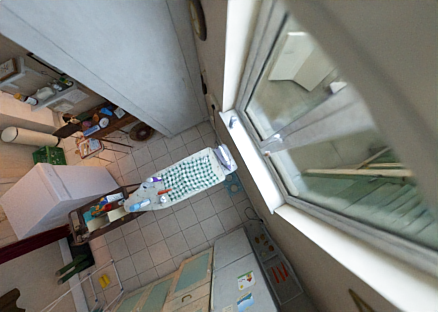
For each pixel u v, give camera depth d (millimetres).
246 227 1820
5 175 1509
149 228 1841
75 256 1775
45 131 2020
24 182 1124
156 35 657
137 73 810
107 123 1299
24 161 1741
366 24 100
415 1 75
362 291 328
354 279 340
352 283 357
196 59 926
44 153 1977
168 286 1448
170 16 606
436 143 93
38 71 857
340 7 109
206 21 488
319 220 575
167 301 1121
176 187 1064
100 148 1570
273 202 898
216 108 1019
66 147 2095
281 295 1157
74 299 1584
